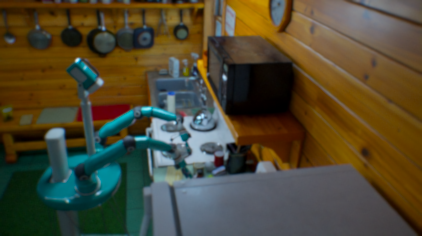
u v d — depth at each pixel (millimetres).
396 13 1147
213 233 1022
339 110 1507
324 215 1106
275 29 2061
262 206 1131
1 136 4528
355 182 1262
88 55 4320
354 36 1374
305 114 1819
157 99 3805
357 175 1300
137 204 3652
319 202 1159
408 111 1122
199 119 3155
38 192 2325
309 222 1076
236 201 1148
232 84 1835
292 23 1908
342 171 1319
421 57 1057
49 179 2445
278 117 1941
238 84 1842
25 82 4303
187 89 4418
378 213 1124
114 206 3604
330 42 1547
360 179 1279
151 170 2778
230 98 1867
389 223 1086
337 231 1048
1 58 4132
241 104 1896
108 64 4416
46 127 4116
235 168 2615
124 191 3815
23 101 4396
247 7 2650
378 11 1236
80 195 2281
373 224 1080
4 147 4480
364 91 1333
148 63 4515
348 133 1452
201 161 2751
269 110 1948
